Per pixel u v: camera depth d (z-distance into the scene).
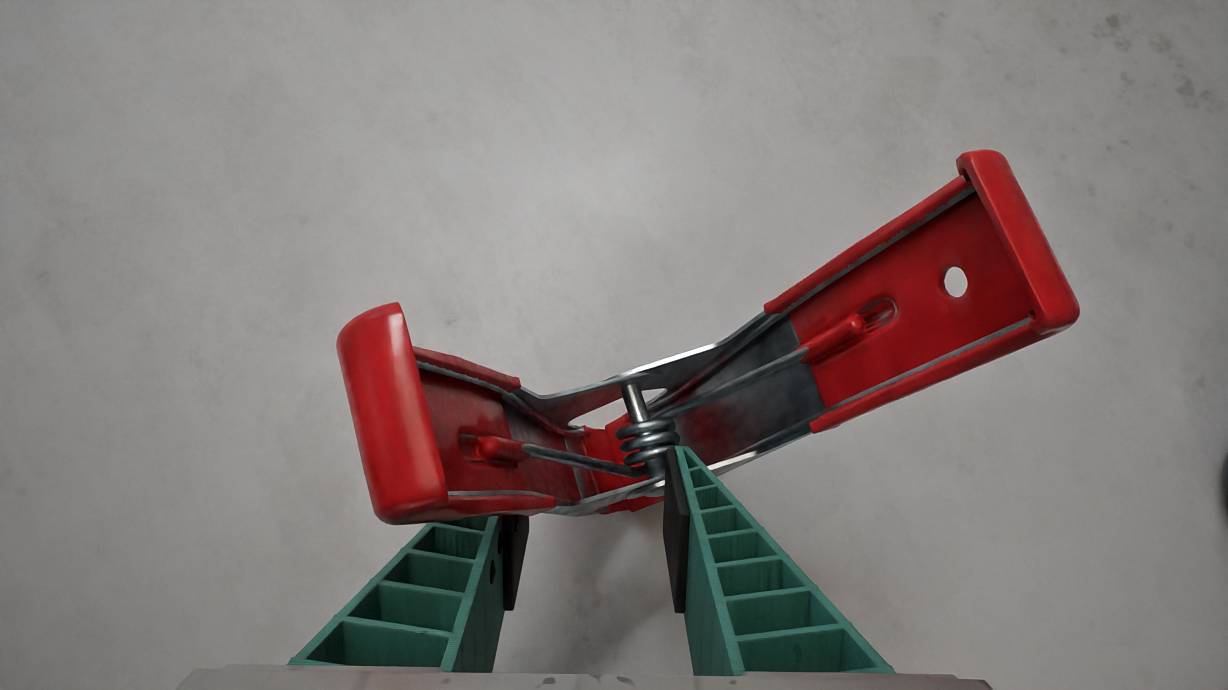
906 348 0.139
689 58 0.298
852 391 0.152
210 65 0.282
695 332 0.266
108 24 0.284
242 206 0.267
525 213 0.274
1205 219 0.294
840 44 0.305
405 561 0.123
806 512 0.251
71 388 0.245
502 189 0.276
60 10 0.284
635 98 0.291
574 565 0.241
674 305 0.268
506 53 0.293
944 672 0.239
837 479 0.255
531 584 0.238
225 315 0.255
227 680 0.068
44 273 0.255
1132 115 0.306
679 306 0.268
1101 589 0.251
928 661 0.240
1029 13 0.317
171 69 0.280
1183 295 0.284
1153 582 0.252
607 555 0.242
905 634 0.242
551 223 0.274
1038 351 0.273
